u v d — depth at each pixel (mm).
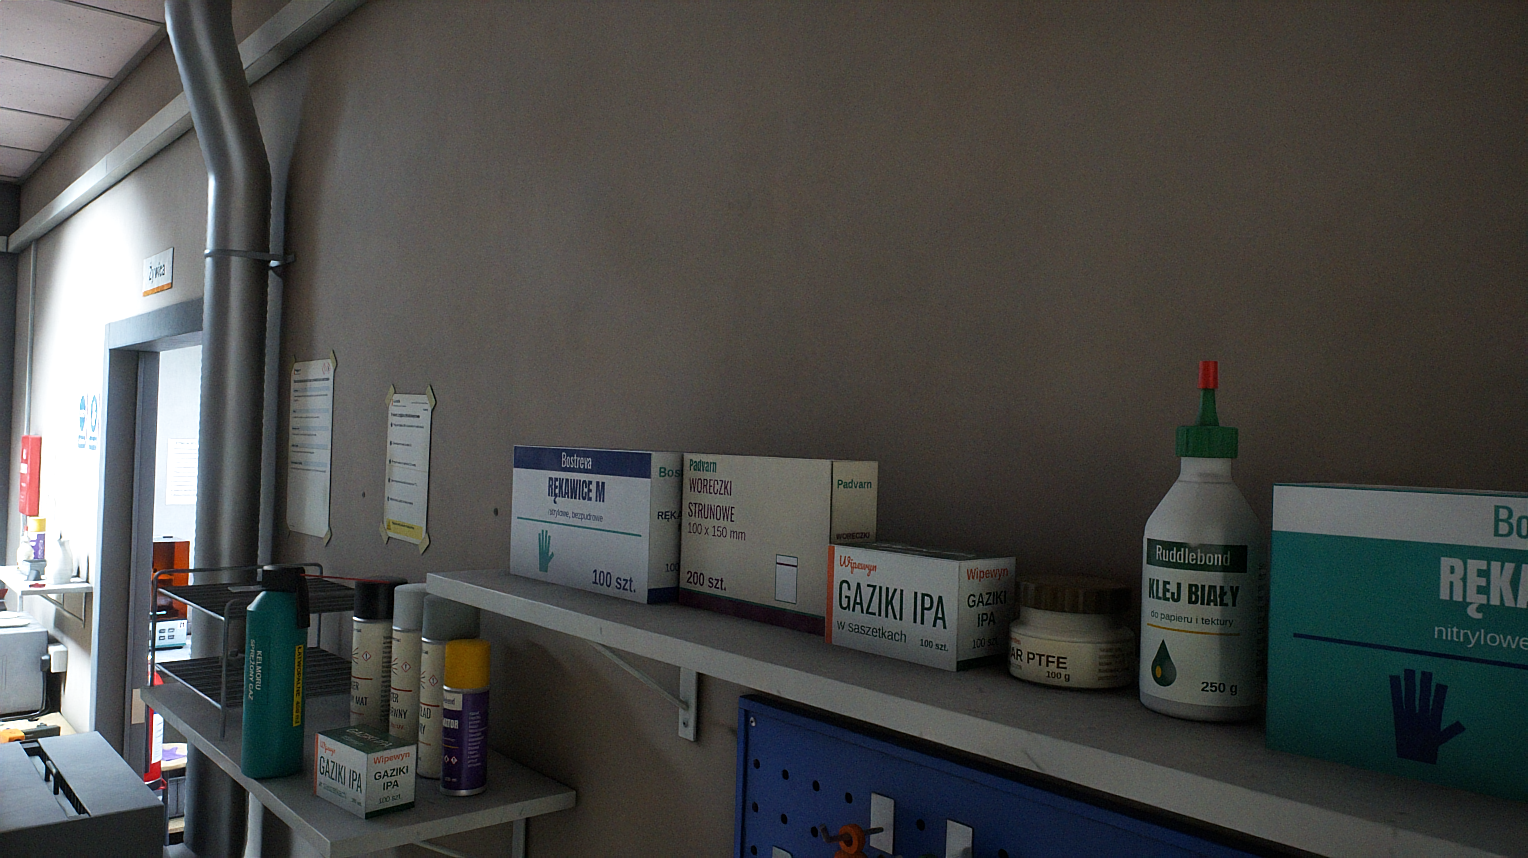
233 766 1287
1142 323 729
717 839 1044
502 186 1411
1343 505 485
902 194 893
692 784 1076
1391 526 472
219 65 1931
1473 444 582
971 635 662
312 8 1857
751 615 815
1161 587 560
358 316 1765
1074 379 767
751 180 1037
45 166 4190
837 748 906
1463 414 586
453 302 1507
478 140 1466
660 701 1120
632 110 1192
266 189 2012
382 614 1378
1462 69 592
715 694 1053
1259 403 669
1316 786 449
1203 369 572
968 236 841
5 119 3656
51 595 3798
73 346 3634
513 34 1402
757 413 1020
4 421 4642
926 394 867
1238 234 682
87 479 3387
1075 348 767
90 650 3271
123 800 1728
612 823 1178
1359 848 411
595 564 935
